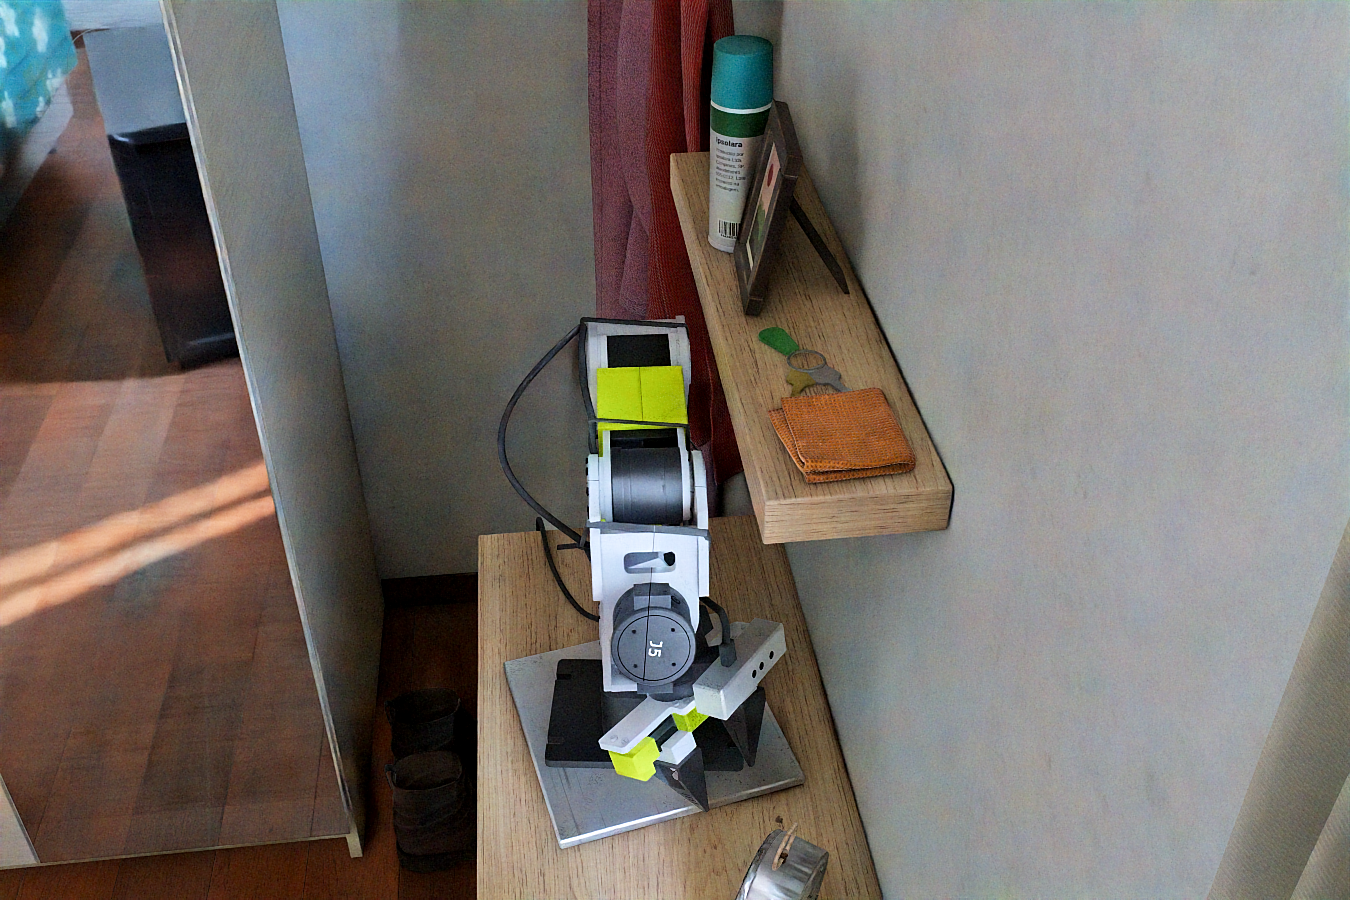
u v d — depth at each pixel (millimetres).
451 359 2197
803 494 828
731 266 1063
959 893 893
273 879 2015
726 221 1066
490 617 1390
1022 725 744
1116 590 605
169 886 2006
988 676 798
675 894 1120
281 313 1712
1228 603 504
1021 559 727
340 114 1934
